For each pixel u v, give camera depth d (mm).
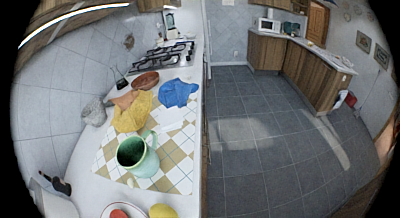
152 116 425
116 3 292
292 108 1570
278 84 2048
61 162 210
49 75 176
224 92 1976
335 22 1204
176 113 392
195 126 378
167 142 340
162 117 384
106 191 214
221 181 1003
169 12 1390
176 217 164
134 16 785
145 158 217
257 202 796
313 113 1392
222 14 1916
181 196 227
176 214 171
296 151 1082
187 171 274
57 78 228
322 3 1118
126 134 369
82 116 334
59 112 250
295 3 1332
